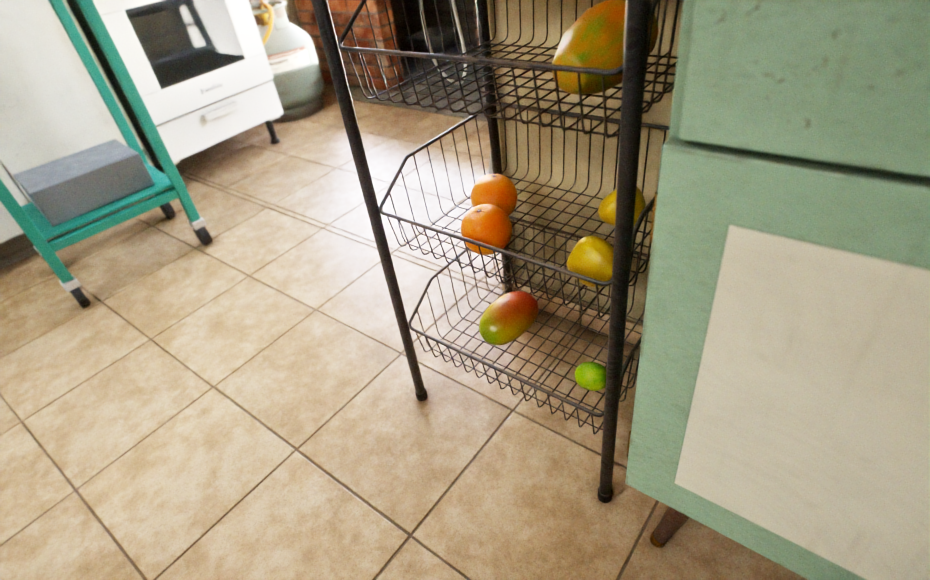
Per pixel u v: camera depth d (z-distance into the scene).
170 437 1.085
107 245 1.766
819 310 0.409
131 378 1.239
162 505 0.962
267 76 2.101
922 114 0.308
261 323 1.342
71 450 1.090
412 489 0.929
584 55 0.568
